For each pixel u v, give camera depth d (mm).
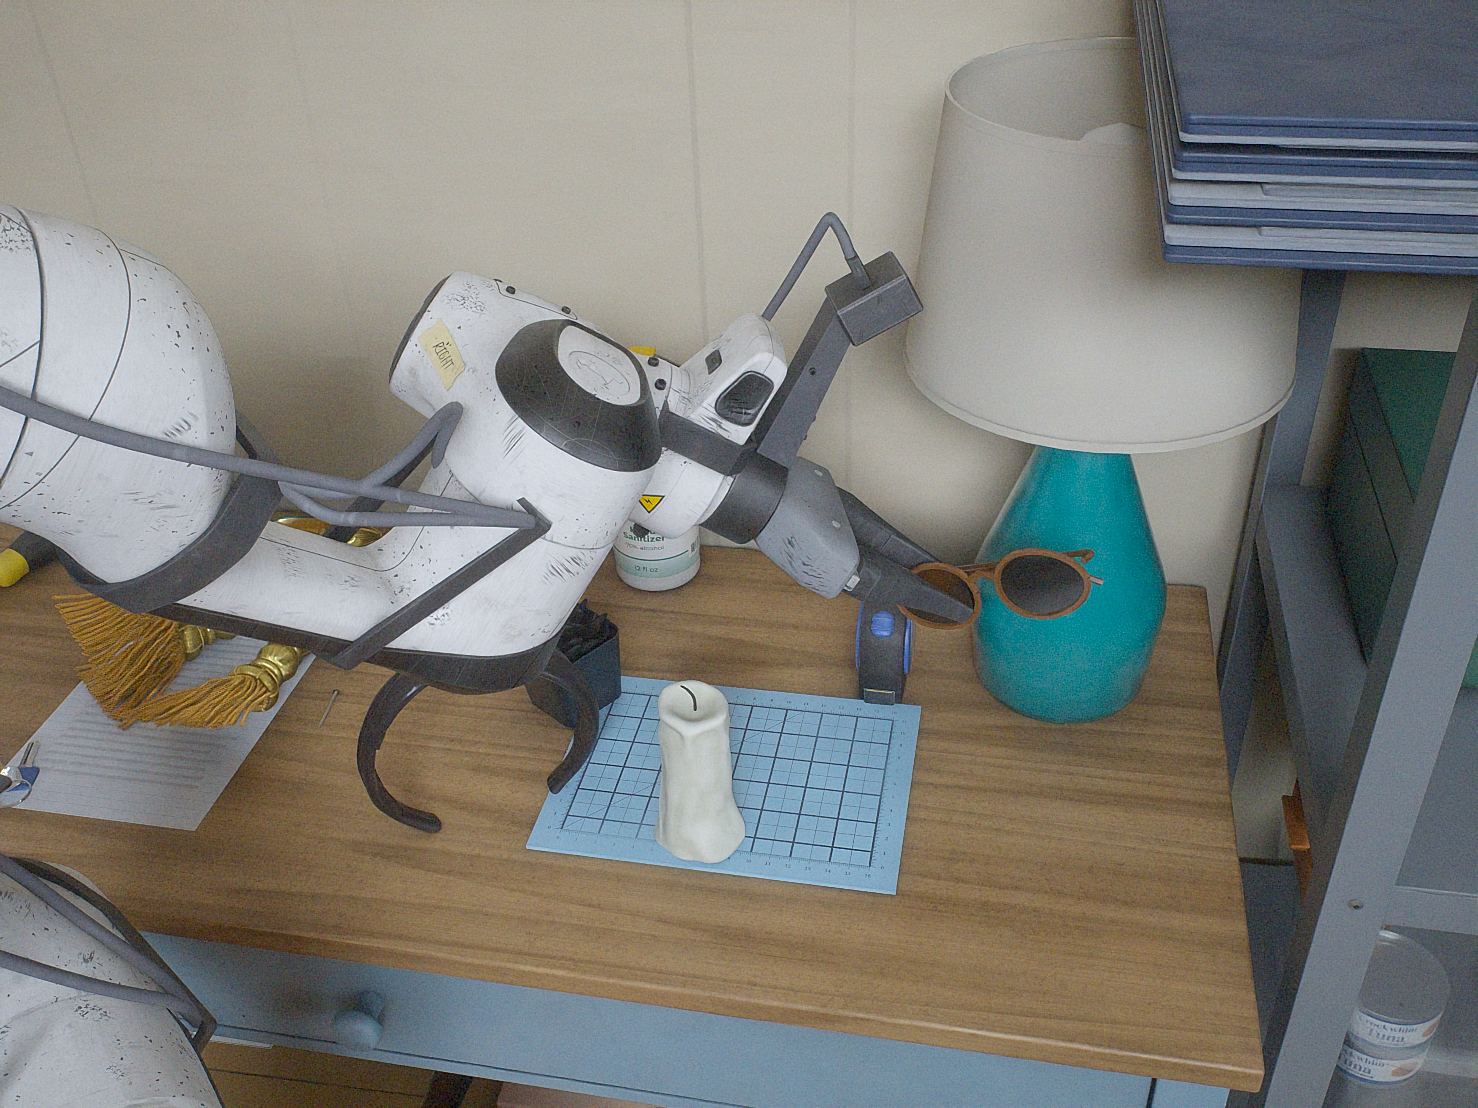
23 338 454
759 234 1057
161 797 973
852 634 1092
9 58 1098
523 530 637
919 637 1085
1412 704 670
